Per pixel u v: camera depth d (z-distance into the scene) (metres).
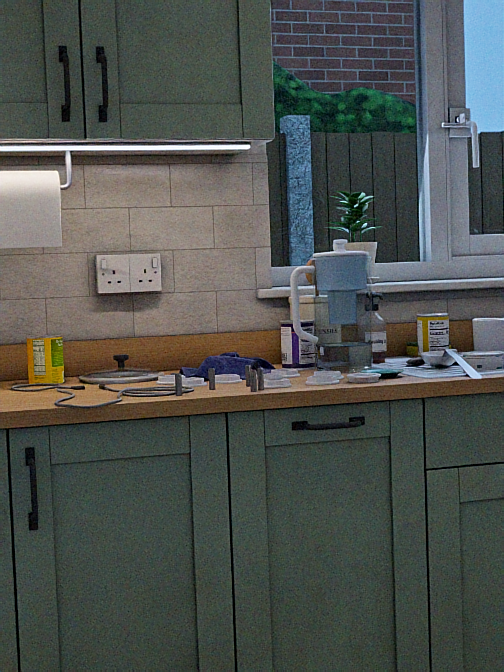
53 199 2.338
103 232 2.618
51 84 2.255
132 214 2.635
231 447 2.129
